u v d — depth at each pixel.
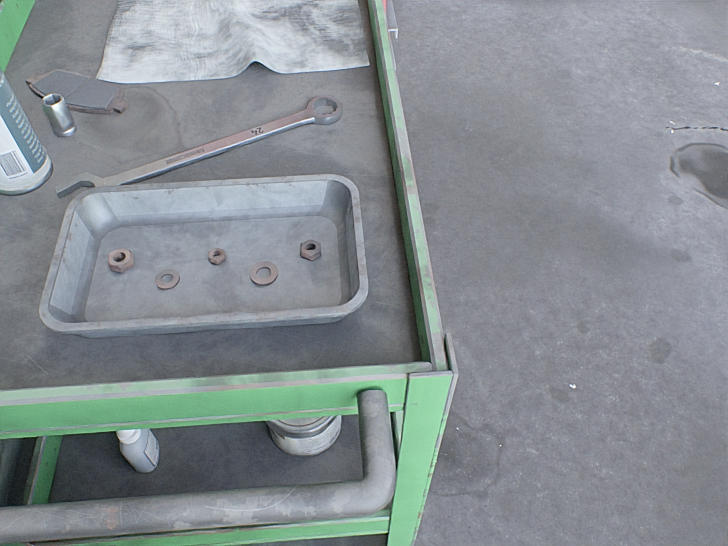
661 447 1.317
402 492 0.620
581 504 1.247
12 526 0.384
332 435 0.780
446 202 1.744
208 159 0.628
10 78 0.709
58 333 0.505
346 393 0.447
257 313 0.466
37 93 0.686
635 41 2.211
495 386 1.404
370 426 0.422
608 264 1.611
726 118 1.957
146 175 0.606
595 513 1.236
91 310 0.506
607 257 1.625
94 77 0.710
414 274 0.505
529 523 1.225
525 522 1.226
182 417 0.459
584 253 1.633
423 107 1.995
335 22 0.775
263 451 0.797
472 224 1.695
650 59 2.146
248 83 0.702
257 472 0.780
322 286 0.519
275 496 0.393
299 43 0.747
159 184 0.548
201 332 0.506
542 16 2.309
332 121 0.657
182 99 0.686
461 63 2.136
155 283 0.522
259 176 0.613
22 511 0.389
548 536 1.211
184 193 0.550
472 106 1.997
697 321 1.506
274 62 0.715
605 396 1.388
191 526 0.390
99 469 0.783
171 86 0.700
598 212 1.720
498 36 2.232
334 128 0.656
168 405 0.442
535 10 2.334
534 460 1.301
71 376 0.482
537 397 1.387
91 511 0.388
